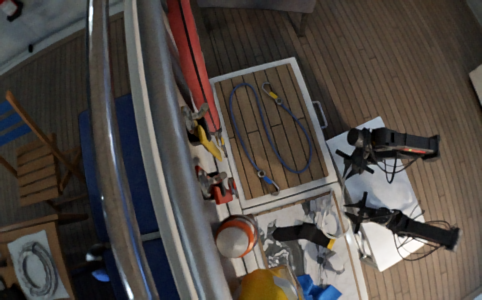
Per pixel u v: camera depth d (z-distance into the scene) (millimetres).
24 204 1272
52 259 921
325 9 1915
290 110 1245
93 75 212
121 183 200
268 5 1547
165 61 268
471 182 1615
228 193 548
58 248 931
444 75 1782
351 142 954
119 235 186
